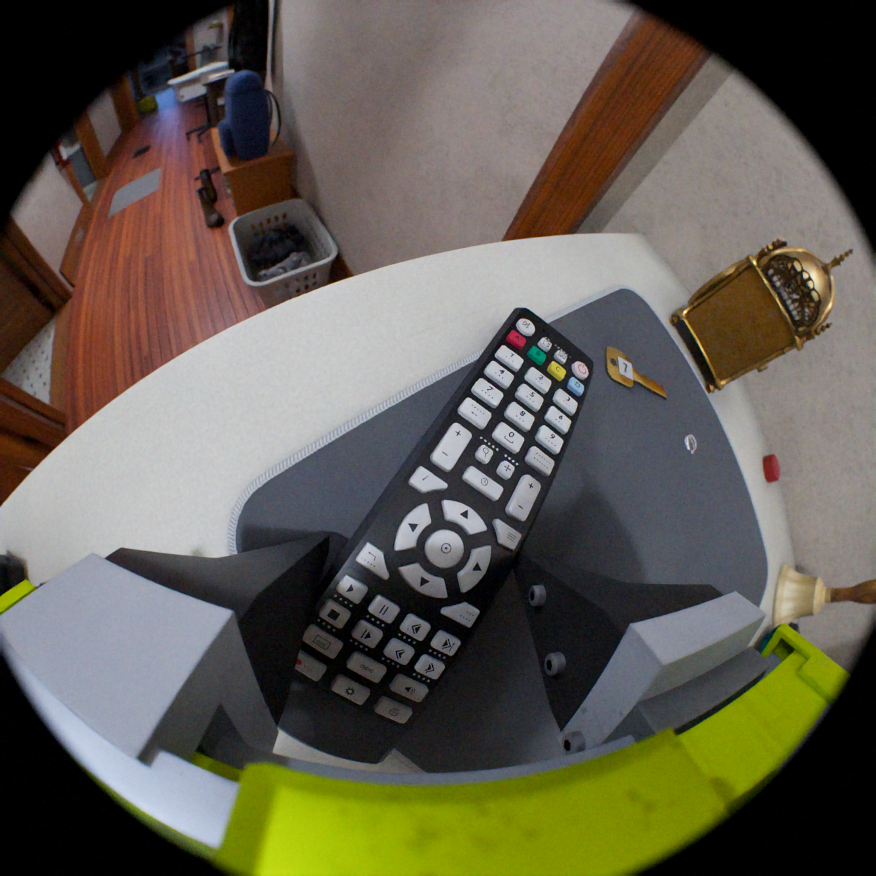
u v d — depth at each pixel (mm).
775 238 121
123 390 905
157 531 88
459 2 132
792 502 196
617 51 82
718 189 144
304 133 771
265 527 98
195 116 1631
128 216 1105
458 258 157
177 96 885
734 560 150
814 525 166
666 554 134
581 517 127
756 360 139
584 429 140
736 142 93
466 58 226
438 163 435
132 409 96
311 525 102
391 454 116
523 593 88
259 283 915
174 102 1786
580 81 164
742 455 188
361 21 237
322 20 270
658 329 186
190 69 1256
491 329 147
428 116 367
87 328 894
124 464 90
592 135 169
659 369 172
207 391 108
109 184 1129
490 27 157
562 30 114
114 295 979
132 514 86
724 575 144
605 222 275
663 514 140
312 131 716
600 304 173
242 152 776
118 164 1211
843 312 86
